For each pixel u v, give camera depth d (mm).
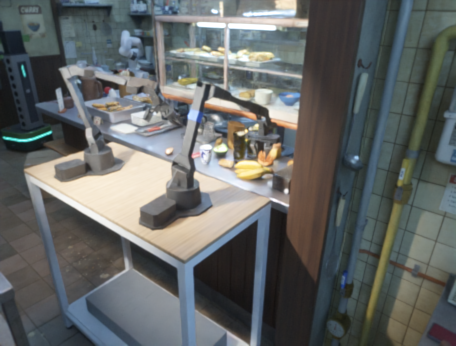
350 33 939
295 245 1314
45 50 5107
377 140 1149
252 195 1377
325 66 1014
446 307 1049
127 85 1405
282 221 1597
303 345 1465
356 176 1309
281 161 1759
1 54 4491
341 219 1354
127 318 1762
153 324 1730
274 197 1421
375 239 1342
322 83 1037
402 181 1098
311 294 1341
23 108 4252
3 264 2507
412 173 1125
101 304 1844
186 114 2727
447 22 979
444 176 1111
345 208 1350
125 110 2319
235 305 2052
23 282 2345
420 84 1073
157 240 1105
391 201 1252
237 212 1261
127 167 1609
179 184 1269
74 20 5282
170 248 1069
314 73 1043
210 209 1278
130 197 1354
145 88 1431
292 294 1410
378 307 1432
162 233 1140
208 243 1094
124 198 1347
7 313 1113
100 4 5311
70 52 5375
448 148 950
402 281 1324
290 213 1280
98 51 5704
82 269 2466
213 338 1660
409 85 1093
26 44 4902
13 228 2915
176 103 2798
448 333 950
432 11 994
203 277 2176
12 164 4108
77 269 2466
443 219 1156
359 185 1313
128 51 3439
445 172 1106
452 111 918
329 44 986
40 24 4954
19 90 4161
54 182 1465
